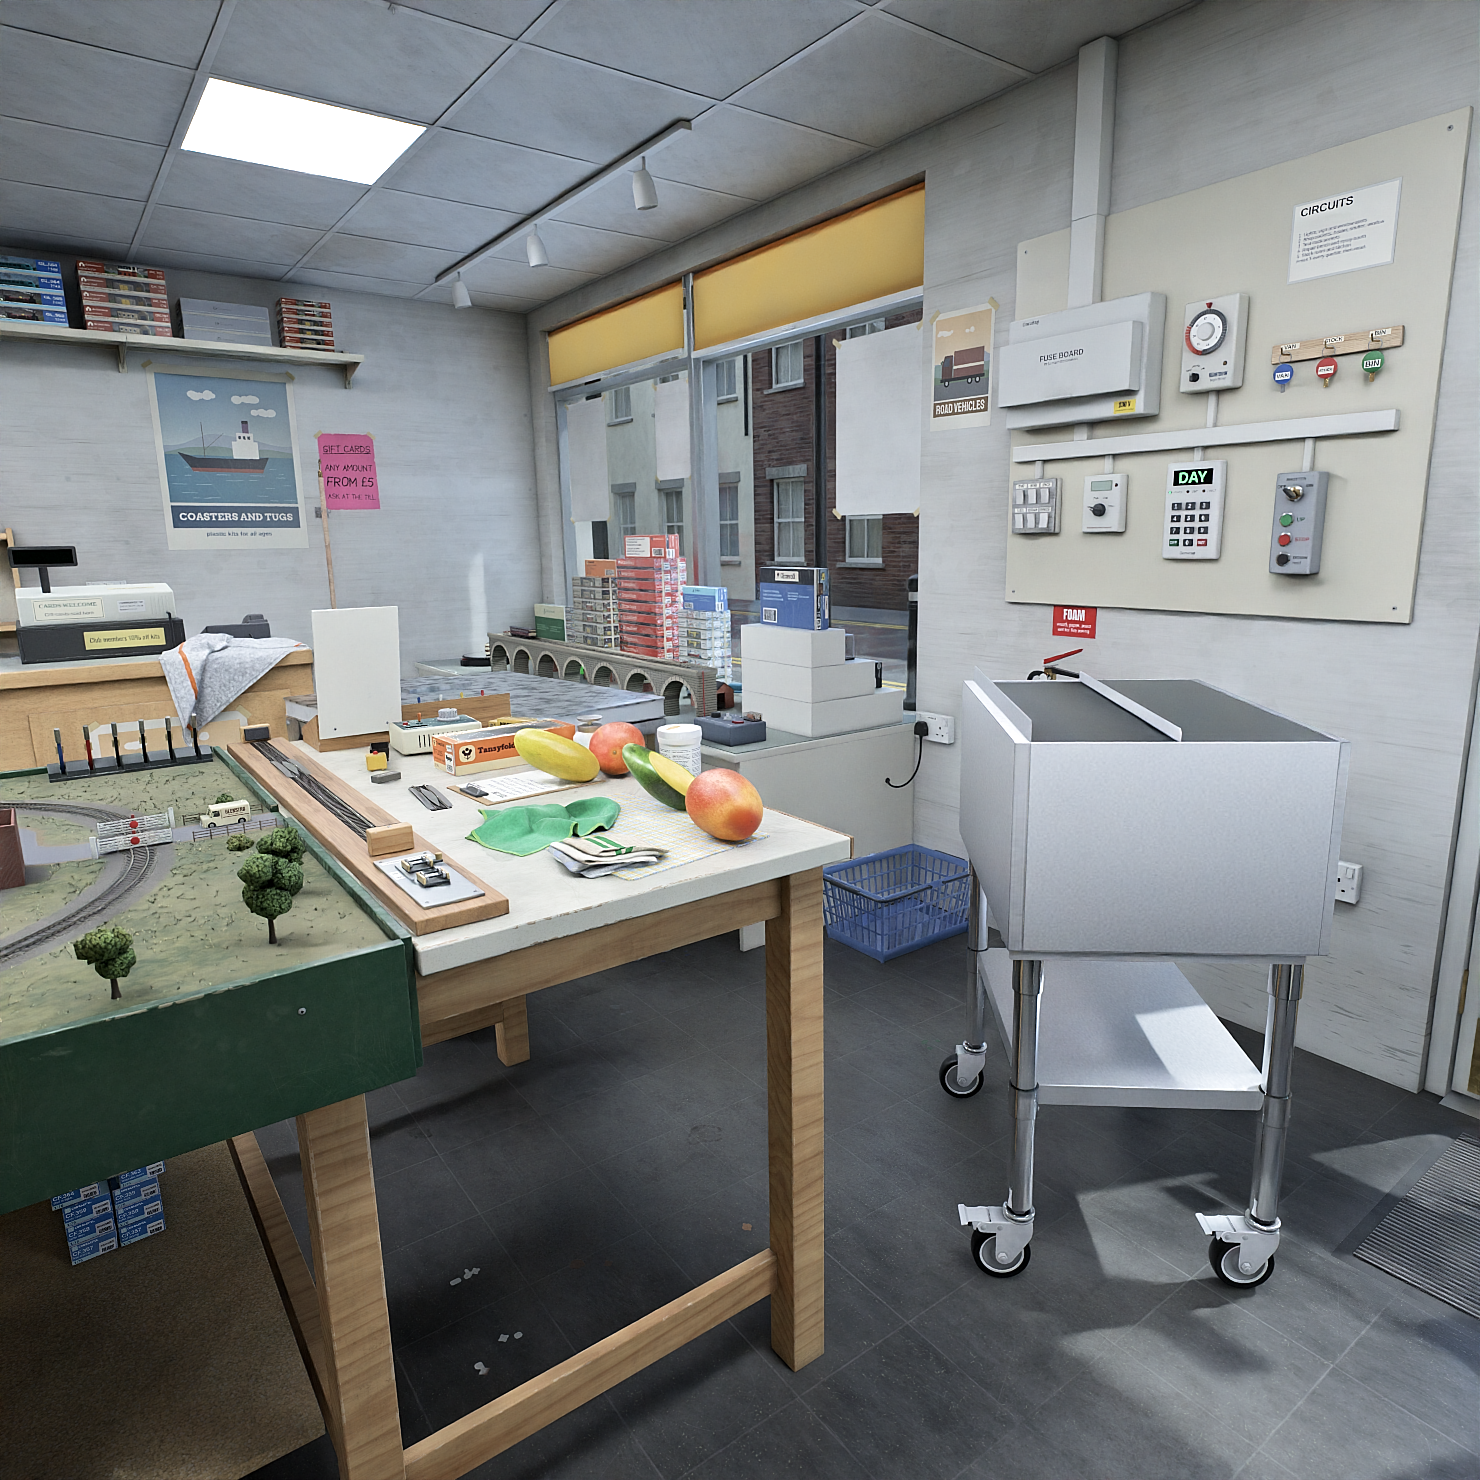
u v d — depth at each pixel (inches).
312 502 185.40
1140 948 58.59
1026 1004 60.68
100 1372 49.62
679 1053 94.18
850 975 110.16
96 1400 48.00
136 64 95.97
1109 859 57.62
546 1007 103.86
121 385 165.02
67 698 106.25
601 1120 83.58
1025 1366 58.30
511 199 135.82
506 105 106.39
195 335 164.05
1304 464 84.73
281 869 39.08
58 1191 32.52
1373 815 85.29
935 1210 71.80
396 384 191.15
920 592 124.87
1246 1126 81.24
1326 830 56.21
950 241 113.64
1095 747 56.33
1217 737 57.06
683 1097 86.79
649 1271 66.32
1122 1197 72.87
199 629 177.41
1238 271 87.60
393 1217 72.05
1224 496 91.13
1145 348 92.52
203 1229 59.83
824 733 120.86
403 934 39.10
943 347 116.49
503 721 78.77
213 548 176.73
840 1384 57.28
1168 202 91.83
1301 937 57.63
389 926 39.98
